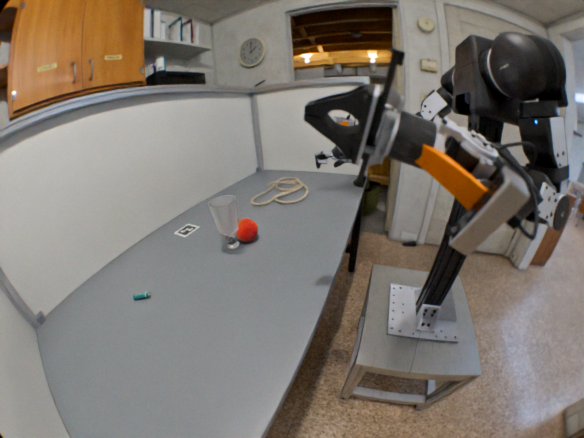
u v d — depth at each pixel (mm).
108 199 502
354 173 1136
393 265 1447
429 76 1002
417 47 924
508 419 307
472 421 408
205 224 719
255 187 1040
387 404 629
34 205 255
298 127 1127
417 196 1471
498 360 610
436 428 457
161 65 835
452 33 746
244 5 1063
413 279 710
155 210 695
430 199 1422
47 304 284
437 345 455
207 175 935
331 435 545
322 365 856
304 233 626
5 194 155
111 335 292
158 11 663
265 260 523
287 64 1327
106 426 125
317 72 2437
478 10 517
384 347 492
